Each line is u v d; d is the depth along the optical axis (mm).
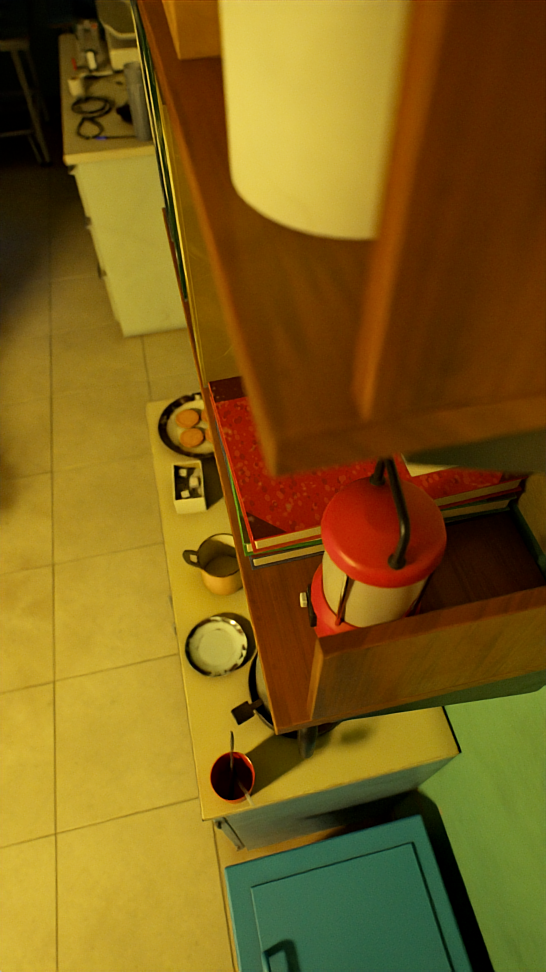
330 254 236
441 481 548
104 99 2201
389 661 403
